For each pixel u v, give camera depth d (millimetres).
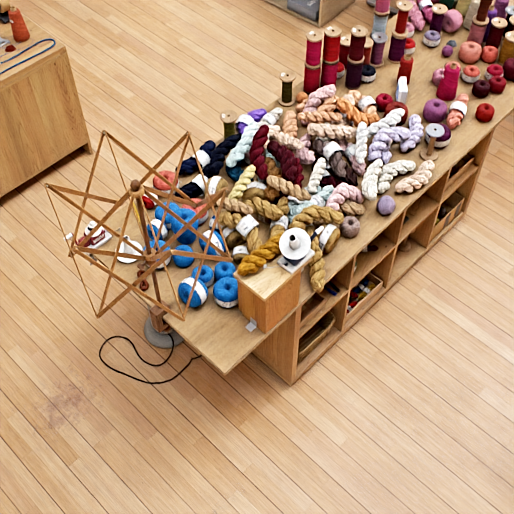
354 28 3142
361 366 3340
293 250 2351
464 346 3406
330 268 2697
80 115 3980
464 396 3244
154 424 3161
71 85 3808
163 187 2868
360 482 2998
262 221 2814
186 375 3311
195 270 2618
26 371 3325
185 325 2540
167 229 2755
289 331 2909
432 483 2995
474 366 3339
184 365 3344
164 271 2689
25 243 3801
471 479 3005
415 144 3117
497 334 3447
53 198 4003
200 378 3302
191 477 3012
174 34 4960
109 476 3015
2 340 3429
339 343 3417
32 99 3664
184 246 2687
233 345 2489
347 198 2816
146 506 2937
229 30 4988
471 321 3494
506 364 3346
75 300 3573
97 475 3018
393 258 3351
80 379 3299
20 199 3998
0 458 3064
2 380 3296
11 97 3558
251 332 2522
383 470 3030
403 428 3148
